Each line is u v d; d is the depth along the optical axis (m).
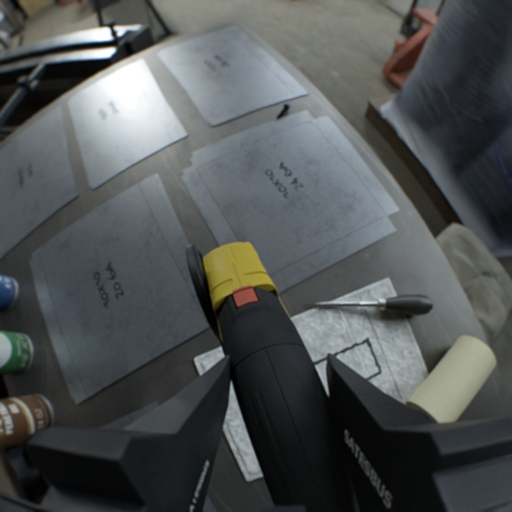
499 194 0.935
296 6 1.593
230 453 0.341
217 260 0.184
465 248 0.686
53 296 0.364
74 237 0.374
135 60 0.424
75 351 0.355
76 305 0.362
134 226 0.374
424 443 0.051
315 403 0.108
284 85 0.402
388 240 0.369
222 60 0.414
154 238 0.371
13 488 0.641
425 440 0.050
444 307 0.358
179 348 0.356
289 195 0.376
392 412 0.076
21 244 0.378
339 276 0.364
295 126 0.391
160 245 0.370
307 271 0.364
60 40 0.459
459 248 0.690
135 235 0.372
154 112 0.400
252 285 0.149
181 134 0.392
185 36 0.431
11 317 0.364
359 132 1.400
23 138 0.407
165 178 0.384
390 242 0.369
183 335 0.356
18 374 0.354
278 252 0.367
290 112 0.396
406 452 0.057
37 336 0.360
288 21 1.555
